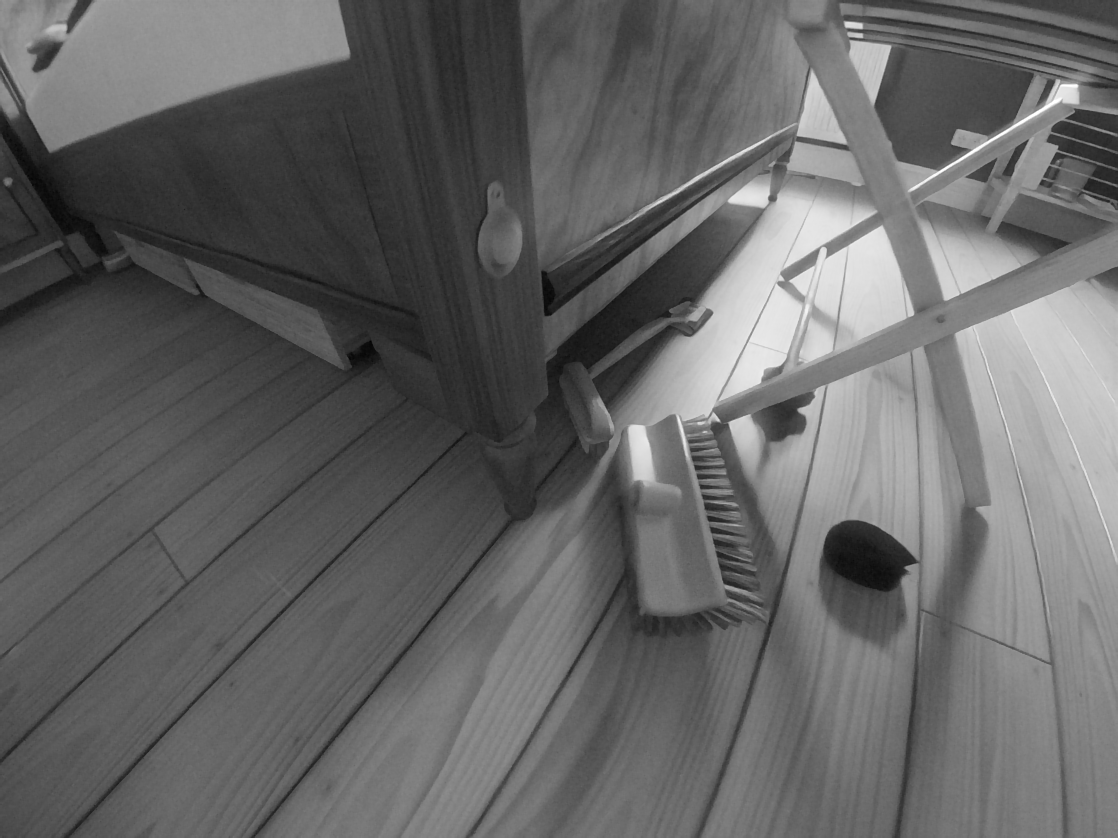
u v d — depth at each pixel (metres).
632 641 0.387
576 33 0.237
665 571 0.375
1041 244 1.359
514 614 0.407
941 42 0.412
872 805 0.274
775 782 0.295
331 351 0.659
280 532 0.472
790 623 0.393
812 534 0.466
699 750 0.317
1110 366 0.729
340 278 0.352
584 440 0.559
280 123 0.260
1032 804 0.252
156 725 0.308
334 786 0.292
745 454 0.558
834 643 0.375
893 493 0.503
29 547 0.433
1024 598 0.387
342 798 0.286
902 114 1.545
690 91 0.424
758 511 0.491
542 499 0.510
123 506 0.492
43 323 0.964
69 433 0.603
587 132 0.293
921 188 0.679
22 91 0.844
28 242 0.953
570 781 0.303
